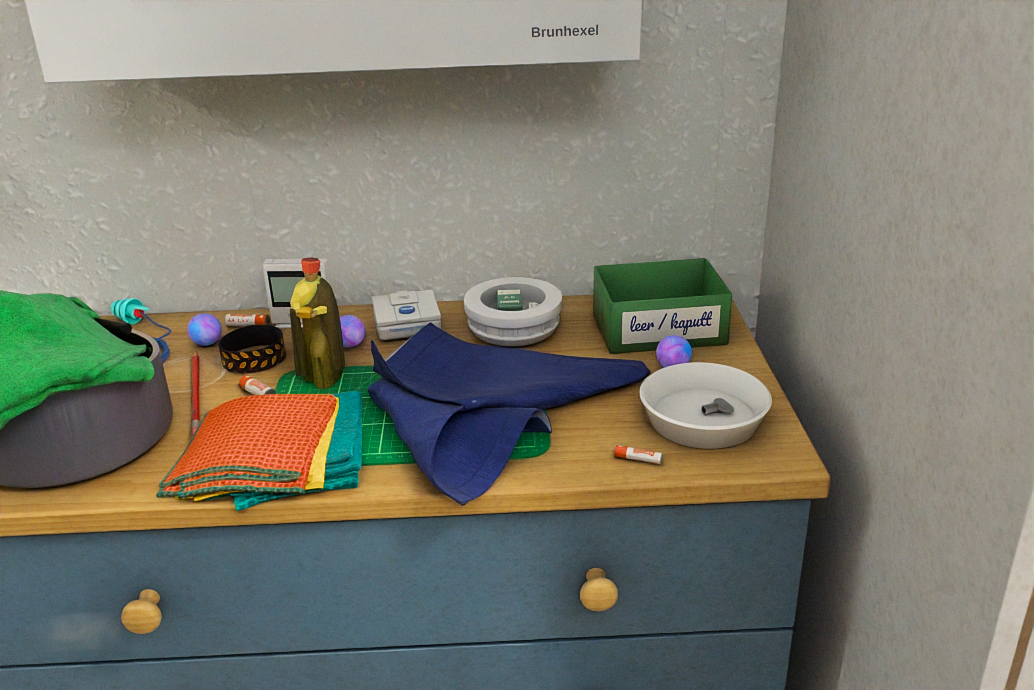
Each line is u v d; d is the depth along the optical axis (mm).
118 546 847
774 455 860
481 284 1101
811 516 1025
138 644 900
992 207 628
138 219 1119
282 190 1109
